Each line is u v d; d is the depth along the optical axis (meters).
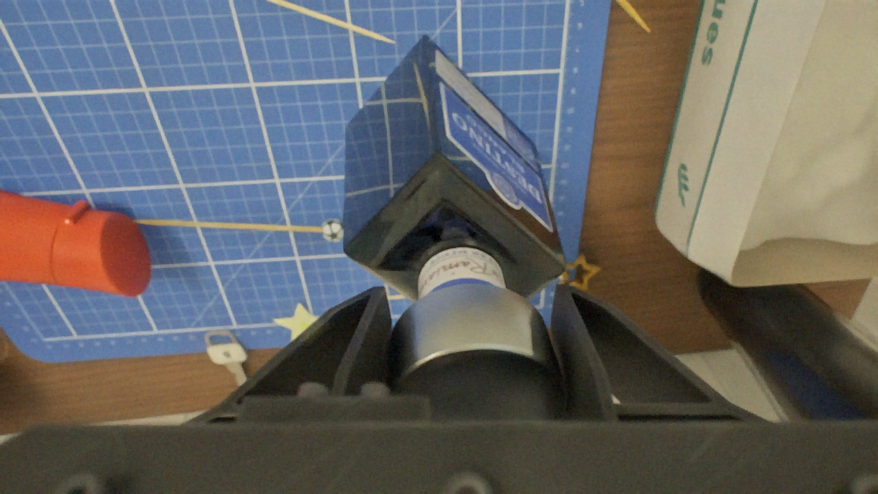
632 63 0.244
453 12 0.223
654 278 0.323
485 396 0.103
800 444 0.051
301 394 0.061
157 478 0.050
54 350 0.317
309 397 0.061
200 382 0.347
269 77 0.233
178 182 0.259
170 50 0.223
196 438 0.053
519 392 0.103
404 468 0.050
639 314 0.340
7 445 0.053
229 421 0.092
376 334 0.110
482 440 0.052
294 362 0.103
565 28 0.230
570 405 0.104
